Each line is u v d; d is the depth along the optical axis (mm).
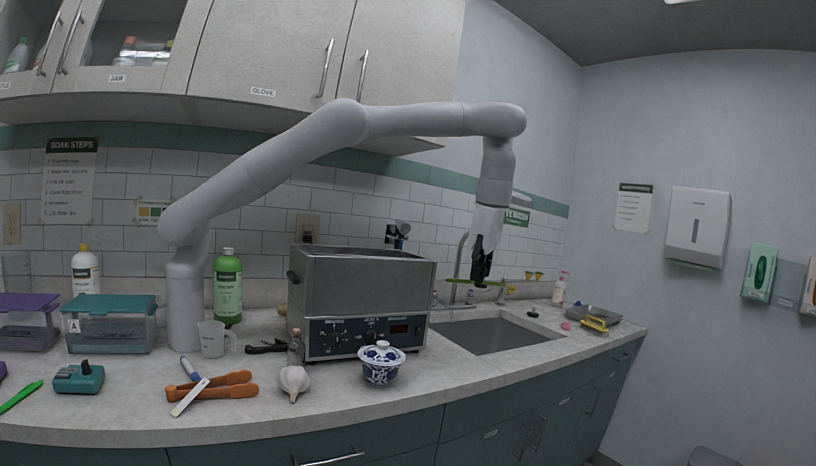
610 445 1545
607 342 1129
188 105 581
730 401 1034
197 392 457
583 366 1128
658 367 1371
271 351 712
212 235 878
